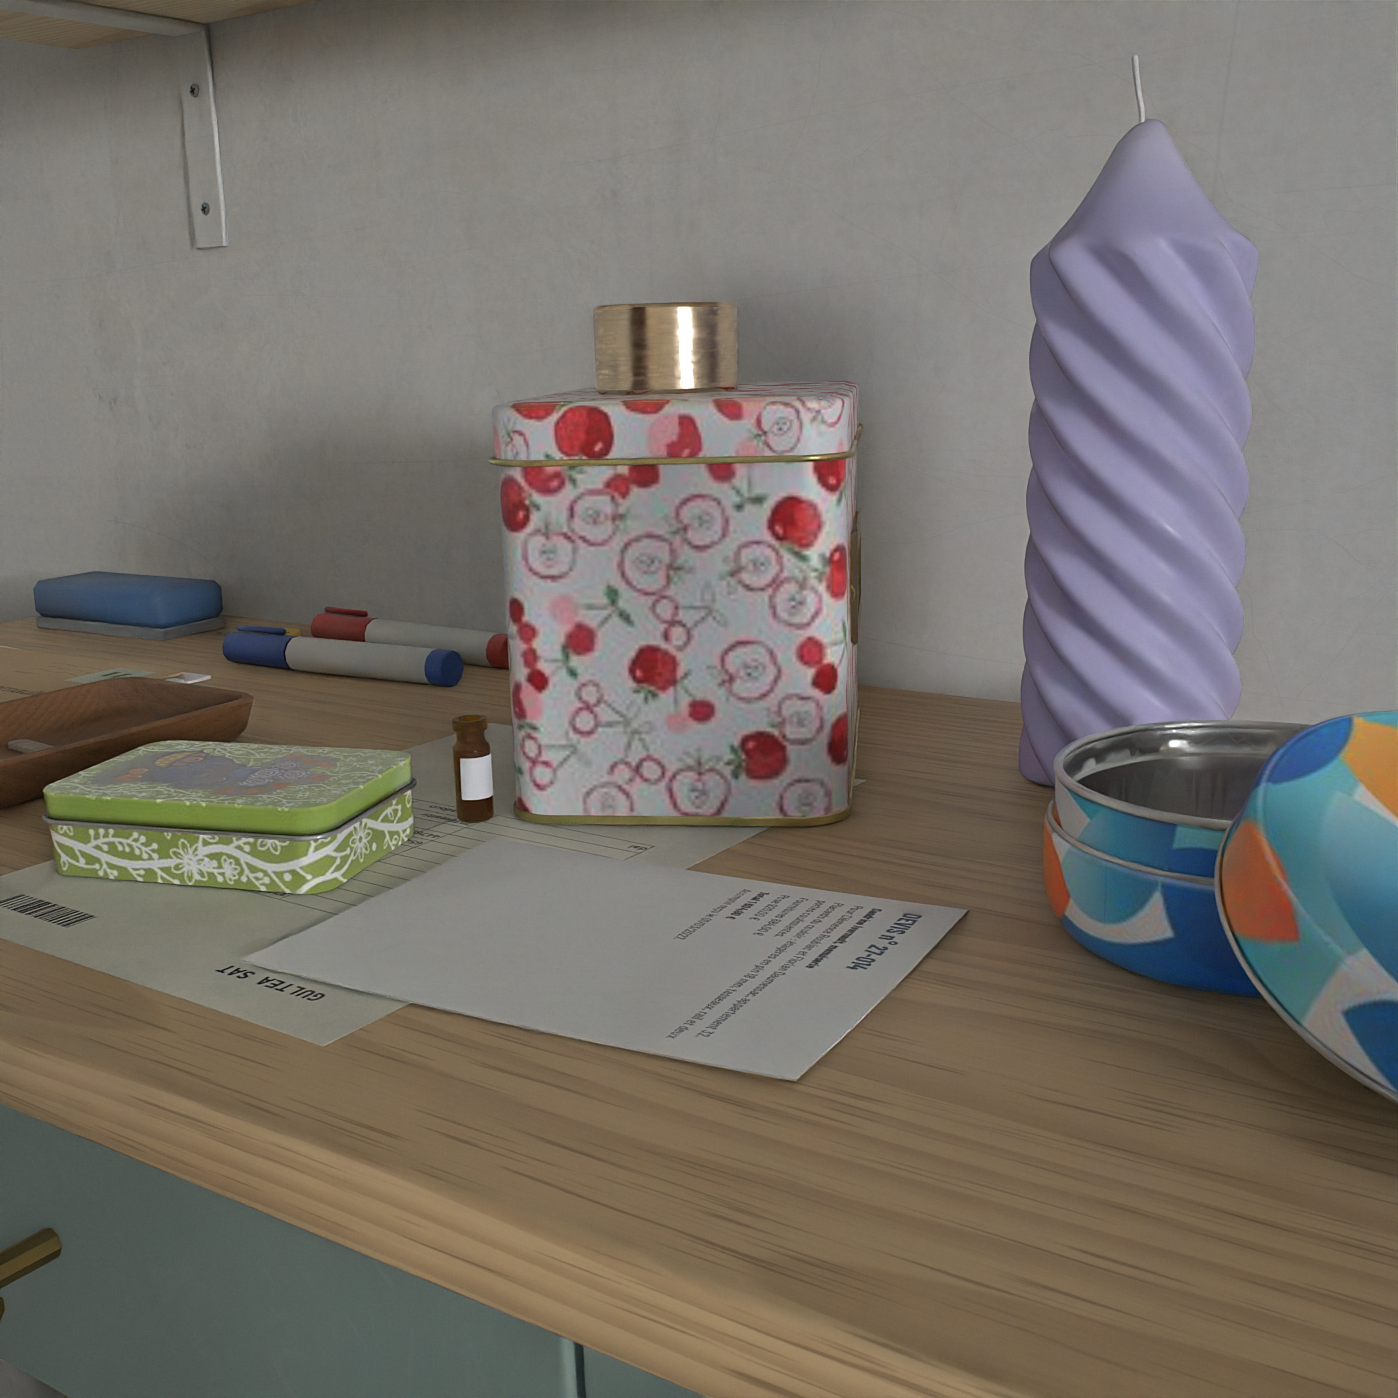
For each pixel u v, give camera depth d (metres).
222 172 0.849
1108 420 0.471
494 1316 0.320
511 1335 0.318
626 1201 0.278
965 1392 0.230
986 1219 0.269
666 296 0.706
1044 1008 0.351
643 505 0.467
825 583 0.469
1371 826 0.312
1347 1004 0.286
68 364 0.956
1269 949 0.300
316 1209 0.306
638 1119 0.307
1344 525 0.565
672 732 0.481
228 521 0.903
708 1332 0.255
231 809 0.435
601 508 0.468
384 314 0.804
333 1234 0.305
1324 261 0.551
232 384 0.878
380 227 0.793
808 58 0.645
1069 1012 0.349
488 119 0.742
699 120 0.679
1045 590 0.502
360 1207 0.299
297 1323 0.359
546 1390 0.316
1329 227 0.548
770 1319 0.248
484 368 0.774
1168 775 0.428
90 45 0.881
